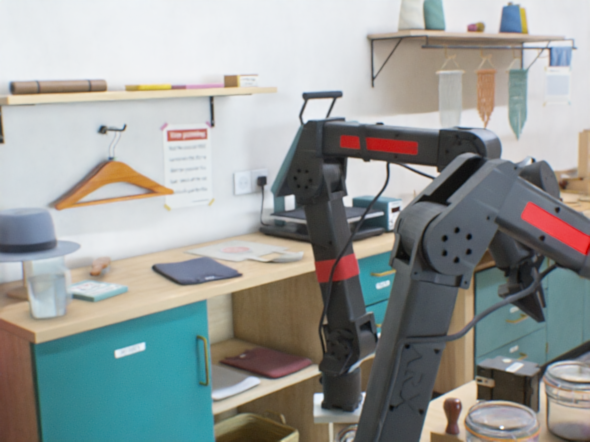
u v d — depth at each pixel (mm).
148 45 2736
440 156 1097
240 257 2689
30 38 2441
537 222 754
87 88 2404
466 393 1335
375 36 3473
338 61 3399
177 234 2896
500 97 4306
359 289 1241
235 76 2765
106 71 2633
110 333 2115
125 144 2709
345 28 3410
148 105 2759
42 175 2510
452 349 3454
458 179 799
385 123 3655
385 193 3703
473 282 3334
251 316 3019
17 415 2087
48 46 2484
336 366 1223
